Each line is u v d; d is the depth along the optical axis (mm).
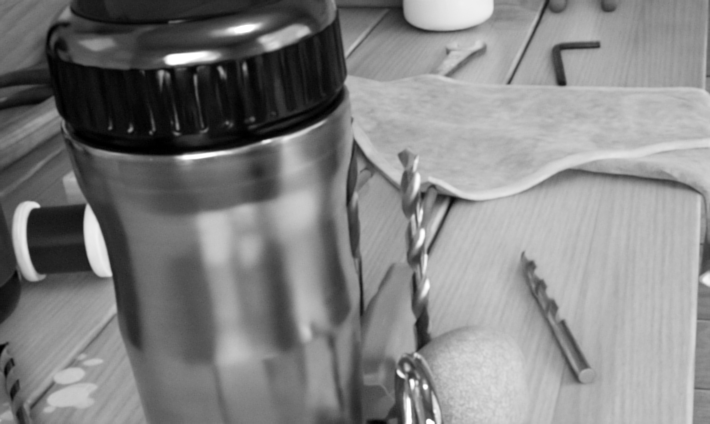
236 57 276
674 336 470
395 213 595
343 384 345
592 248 544
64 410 453
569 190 605
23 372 481
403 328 440
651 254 535
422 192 616
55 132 716
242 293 310
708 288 1598
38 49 878
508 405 387
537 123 674
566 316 490
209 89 277
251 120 284
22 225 528
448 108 695
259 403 328
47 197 646
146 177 289
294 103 289
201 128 281
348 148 318
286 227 306
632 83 747
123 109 280
